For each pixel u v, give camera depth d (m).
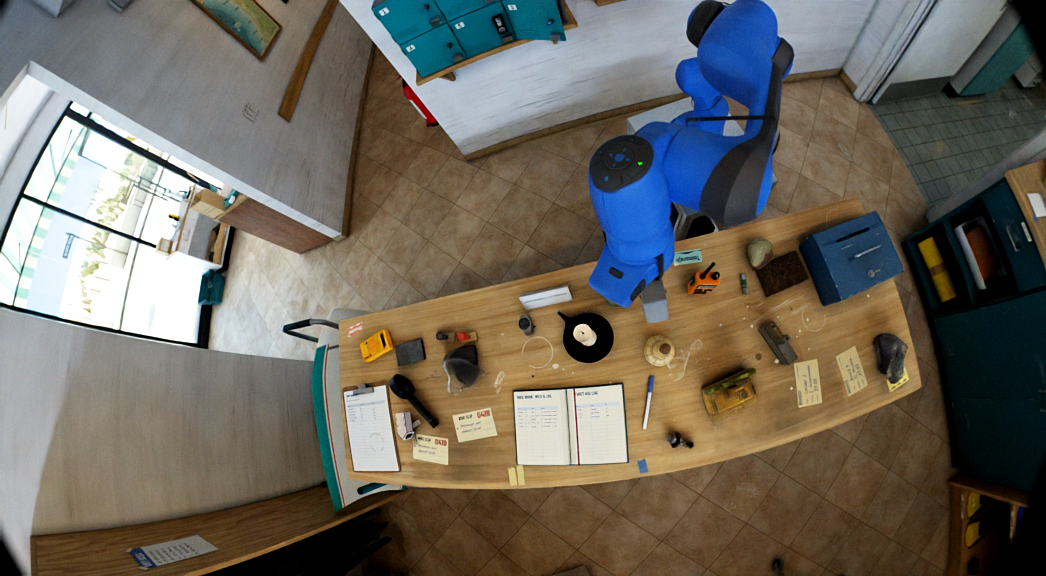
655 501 1.371
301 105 2.251
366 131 2.982
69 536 0.354
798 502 1.093
